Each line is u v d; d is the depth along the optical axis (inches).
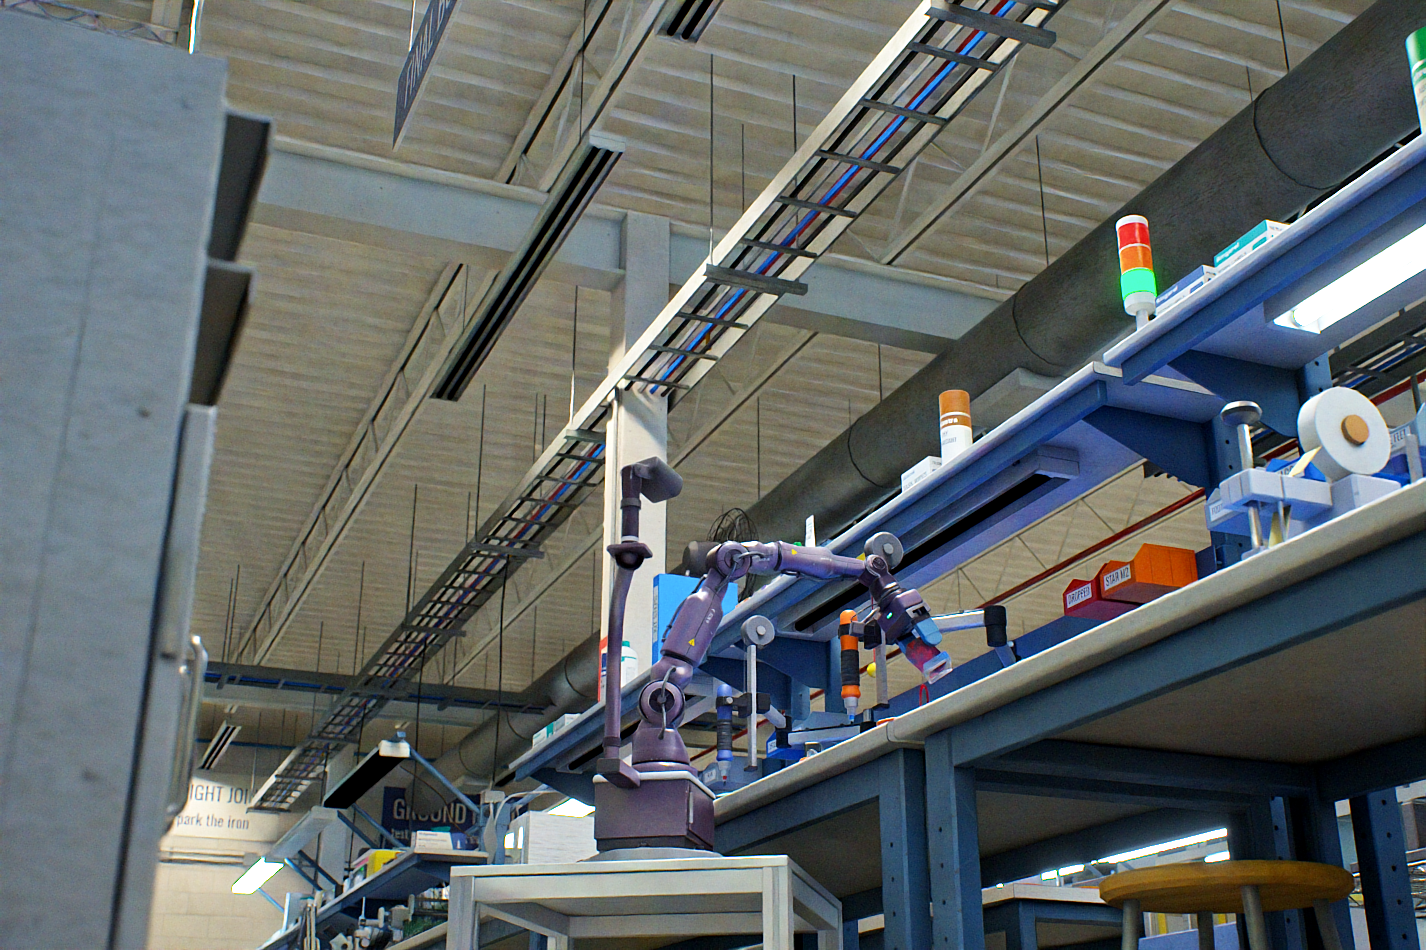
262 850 627.96
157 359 37.86
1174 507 369.13
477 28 271.76
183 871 614.65
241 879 477.92
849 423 424.25
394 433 376.30
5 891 32.79
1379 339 255.13
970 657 622.14
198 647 48.71
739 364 390.45
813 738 154.49
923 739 97.27
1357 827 102.61
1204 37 275.82
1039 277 265.52
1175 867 83.32
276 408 416.87
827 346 382.27
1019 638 138.14
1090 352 266.54
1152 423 120.58
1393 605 65.20
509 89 288.22
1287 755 100.91
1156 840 116.63
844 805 104.89
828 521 337.97
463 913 103.91
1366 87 203.34
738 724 506.88
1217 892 85.36
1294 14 267.62
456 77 284.94
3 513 35.32
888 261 302.09
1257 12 269.68
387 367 390.90
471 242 271.47
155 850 34.21
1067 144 302.66
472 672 644.62
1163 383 116.61
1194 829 113.05
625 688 195.94
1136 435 119.59
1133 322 256.81
